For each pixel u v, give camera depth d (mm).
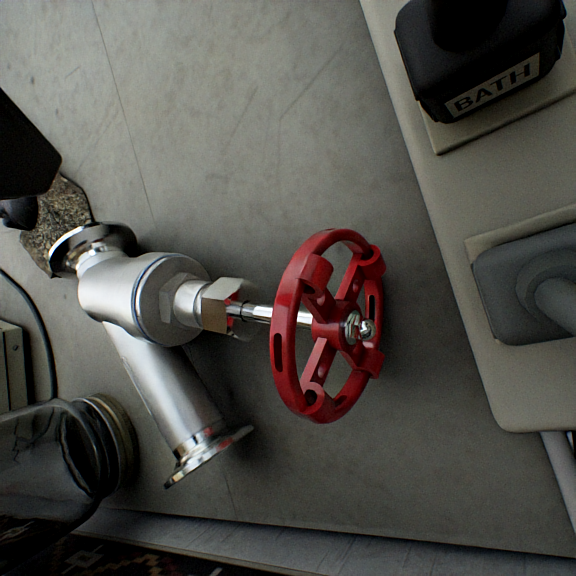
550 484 134
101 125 253
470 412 146
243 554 200
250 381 206
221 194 202
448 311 146
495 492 144
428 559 159
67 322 307
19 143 83
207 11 194
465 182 109
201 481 237
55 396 329
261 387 202
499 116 101
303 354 185
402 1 113
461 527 152
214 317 155
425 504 159
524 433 136
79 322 297
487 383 113
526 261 75
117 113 242
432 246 147
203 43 198
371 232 159
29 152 85
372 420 169
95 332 285
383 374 163
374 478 171
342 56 158
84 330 294
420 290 151
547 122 98
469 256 109
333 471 183
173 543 232
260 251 192
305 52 167
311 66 166
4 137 80
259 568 185
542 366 104
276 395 197
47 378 337
